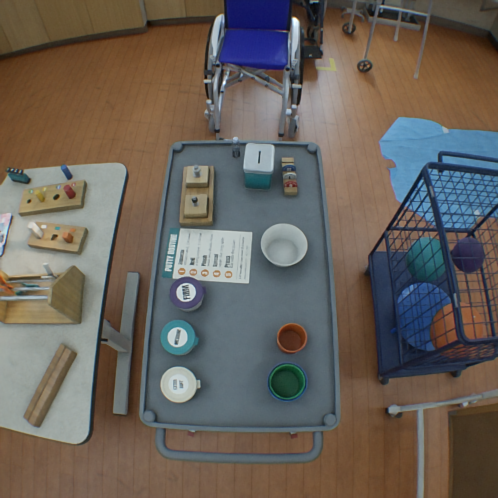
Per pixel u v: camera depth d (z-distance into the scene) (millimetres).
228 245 950
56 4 2359
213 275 915
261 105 2354
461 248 1362
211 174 1021
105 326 1311
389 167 2130
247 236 960
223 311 876
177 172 1053
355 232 1937
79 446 1466
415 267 1220
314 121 2289
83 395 885
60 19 2507
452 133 2273
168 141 2224
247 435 1510
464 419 1181
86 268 1045
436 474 1379
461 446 1159
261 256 937
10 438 1455
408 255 1375
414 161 2151
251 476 1427
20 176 1155
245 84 2453
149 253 1895
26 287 897
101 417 1534
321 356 826
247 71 1930
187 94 2416
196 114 2324
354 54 2646
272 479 1419
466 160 2165
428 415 1512
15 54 2830
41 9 2372
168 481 1413
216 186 1030
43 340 948
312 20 2778
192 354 832
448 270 969
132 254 1894
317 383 800
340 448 1471
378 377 1595
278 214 989
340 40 2735
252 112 2325
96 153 2202
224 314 873
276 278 911
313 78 2488
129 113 2351
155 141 2228
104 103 2411
